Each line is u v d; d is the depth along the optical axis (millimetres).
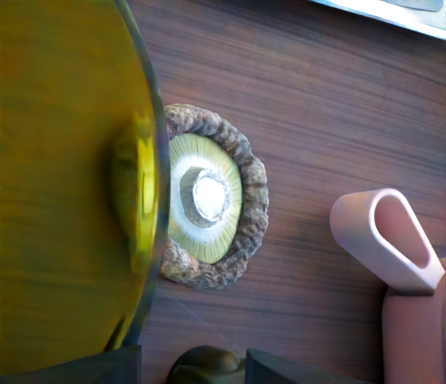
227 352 272
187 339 281
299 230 310
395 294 319
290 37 317
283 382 121
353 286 321
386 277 311
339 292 317
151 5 286
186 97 290
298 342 305
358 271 323
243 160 276
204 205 262
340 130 325
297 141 313
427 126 352
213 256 269
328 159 321
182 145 267
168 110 265
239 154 275
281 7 316
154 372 273
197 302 284
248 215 274
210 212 263
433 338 296
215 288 266
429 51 357
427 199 347
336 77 327
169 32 288
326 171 319
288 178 309
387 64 343
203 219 262
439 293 298
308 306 309
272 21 313
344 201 302
